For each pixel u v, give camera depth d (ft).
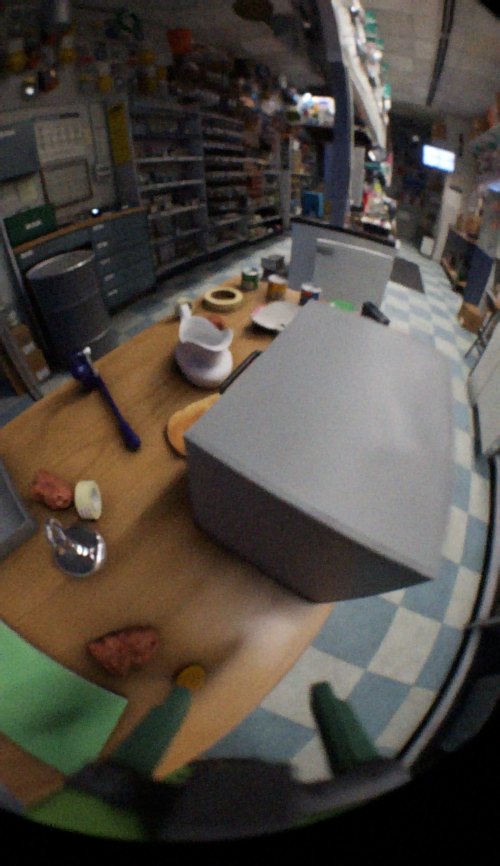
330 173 4.098
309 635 0.598
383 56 3.443
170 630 0.703
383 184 4.468
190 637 0.675
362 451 0.491
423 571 0.255
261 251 11.785
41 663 0.525
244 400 0.653
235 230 12.242
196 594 0.817
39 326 6.010
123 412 1.610
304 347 0.789
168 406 1.616
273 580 0.817
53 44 2.972
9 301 5.409
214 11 3.441
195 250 10.144
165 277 9.560
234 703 0.424
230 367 1.646
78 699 0.419
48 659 0.551
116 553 0.972
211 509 0.771
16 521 1.062
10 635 0.598
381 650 1.335
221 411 0.634
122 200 7.611
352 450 0.499
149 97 6.224
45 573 0.881
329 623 1.902
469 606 1.084
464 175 6.844
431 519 0.325
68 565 0.878
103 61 4.420
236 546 0.849
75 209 6.814
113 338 6.434
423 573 0.252
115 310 8.048
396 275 9.390
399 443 0.481
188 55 5.603
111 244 6.840
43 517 1.102
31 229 5.122
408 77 4.021
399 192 14.932
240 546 0.816
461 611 1.114
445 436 0.454
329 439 0.532
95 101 5.204
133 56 4.828
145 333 2.260
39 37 2.728
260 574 0.847
